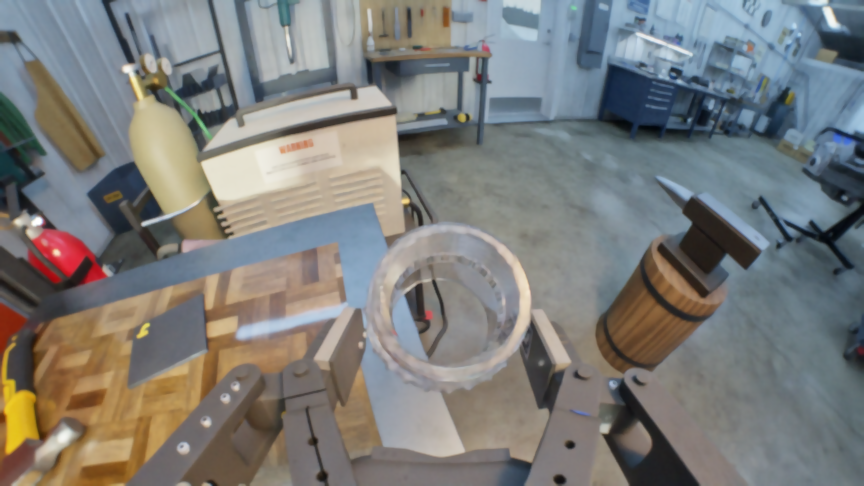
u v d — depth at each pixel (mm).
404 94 2682
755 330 1122
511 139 2842
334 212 458
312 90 636
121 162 1808
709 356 1059
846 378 788
